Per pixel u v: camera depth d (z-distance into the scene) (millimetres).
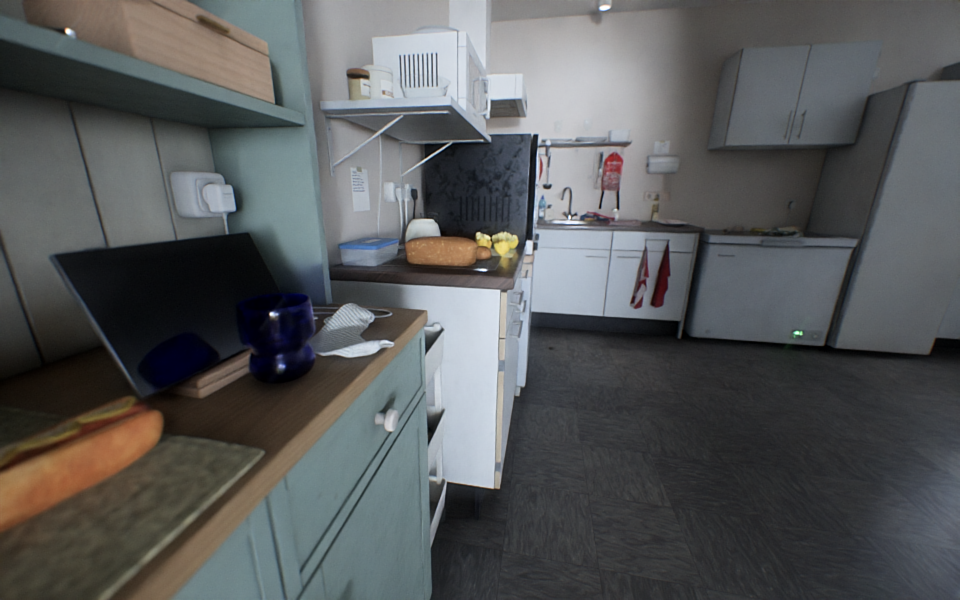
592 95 3176
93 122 539
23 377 473
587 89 3171
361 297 1169
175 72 443
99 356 534
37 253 488
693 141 3126
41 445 272
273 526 350
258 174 730
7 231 459
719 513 1365
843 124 2642
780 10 2787
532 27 3123
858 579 1134
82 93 469
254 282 571
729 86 2798
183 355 446
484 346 1134
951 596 1088
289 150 704
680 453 1680
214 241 535
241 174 737
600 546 1233
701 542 1250
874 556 1207
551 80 3204
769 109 2700
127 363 394
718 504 1405
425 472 851
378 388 573
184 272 482
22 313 477
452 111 1059
